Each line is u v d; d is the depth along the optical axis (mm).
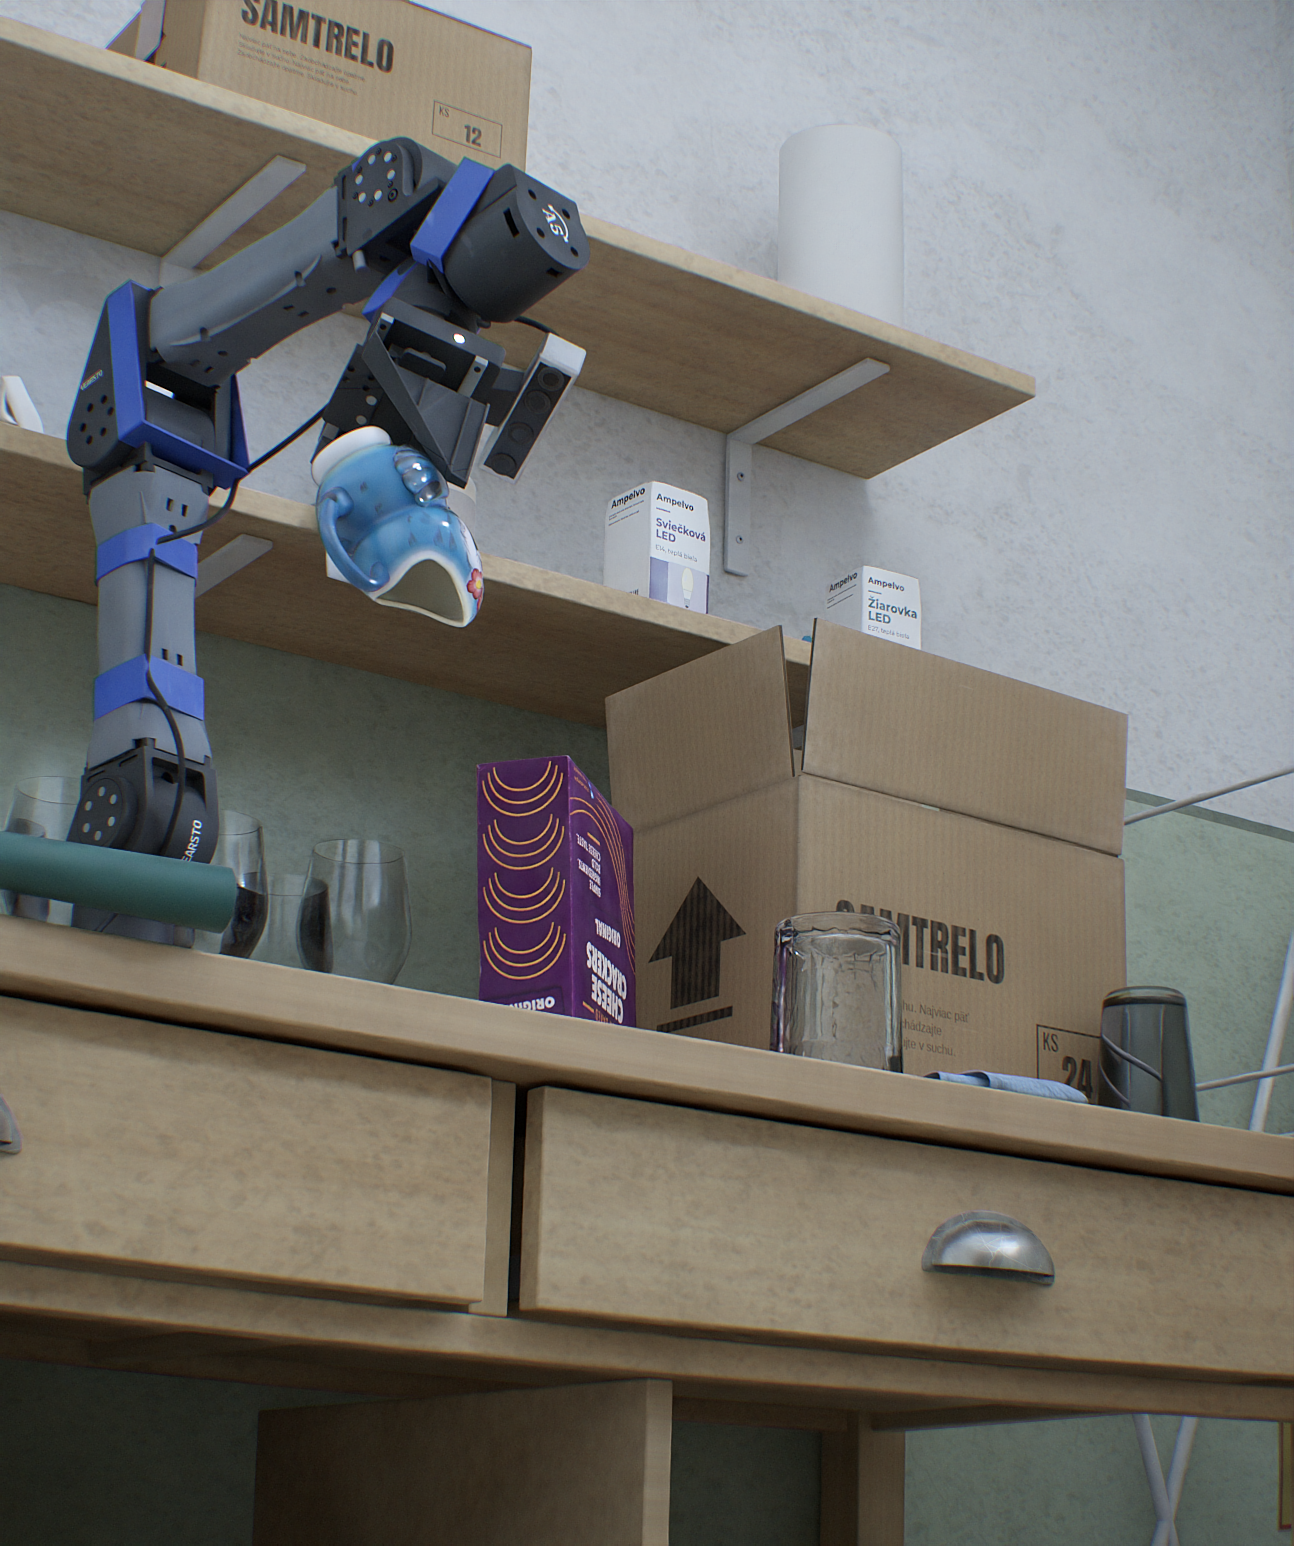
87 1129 1307
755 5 2578
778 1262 1525
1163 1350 1679
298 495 2152
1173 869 2624
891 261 2361
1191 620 2725
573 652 2092
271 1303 1365
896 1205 1584
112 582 1662
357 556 1412
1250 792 2716
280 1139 1366
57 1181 1292
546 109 2395
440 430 1445
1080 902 1969
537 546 2276
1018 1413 2042
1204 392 2823
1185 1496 2445
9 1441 1832
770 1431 2199
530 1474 1591
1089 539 2665
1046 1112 1637
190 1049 1349
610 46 2458
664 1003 1902
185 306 1686
